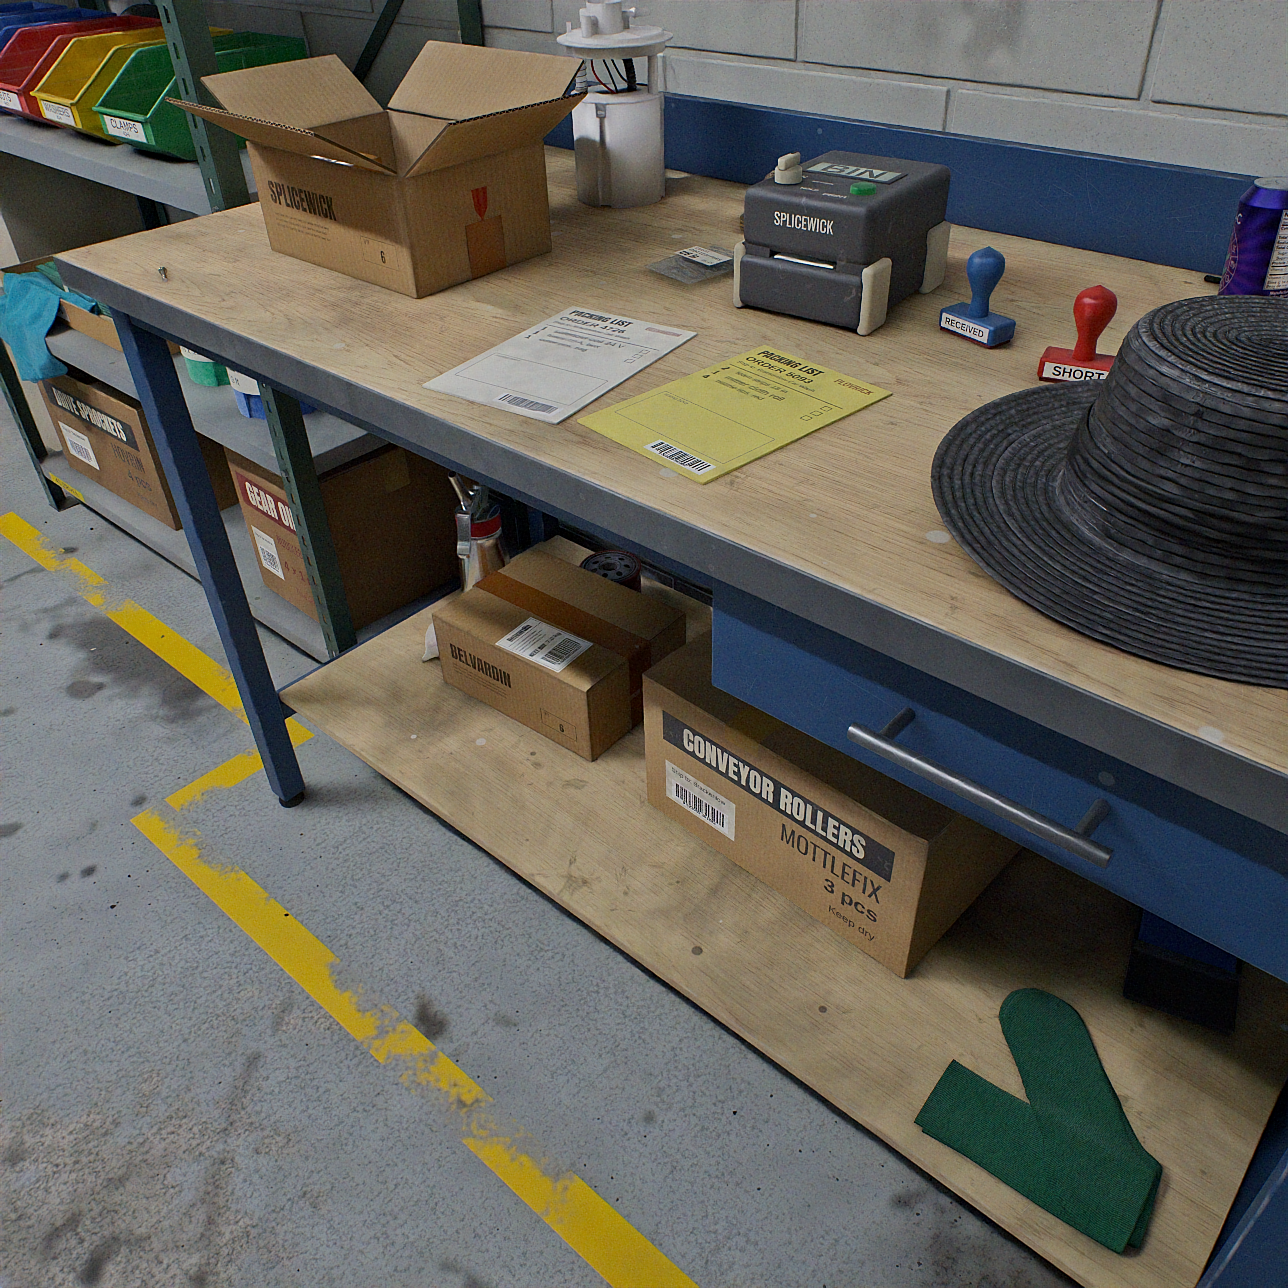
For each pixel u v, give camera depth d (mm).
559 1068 1350
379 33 1698
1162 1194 998
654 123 1251
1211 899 606
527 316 1009
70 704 1946
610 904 1284
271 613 1951
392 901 1568
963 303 952
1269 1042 1118
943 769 643
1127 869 635
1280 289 889
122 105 1562
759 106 1305
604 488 745
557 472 770
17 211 2302
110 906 1571
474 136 972
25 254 2344
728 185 1358
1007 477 707
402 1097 1324
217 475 2214
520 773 1466
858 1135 1271
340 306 1044
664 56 1379
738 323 981
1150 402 600
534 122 1018
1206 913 612
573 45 1188
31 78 1672
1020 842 683
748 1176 1236
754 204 947
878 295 935
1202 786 539
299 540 1694
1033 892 1282
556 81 1104
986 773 674
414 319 1011
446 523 1955
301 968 1477
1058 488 694
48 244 2374
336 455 1648
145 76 1572
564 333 967
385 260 1056
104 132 1558
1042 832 608
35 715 1924
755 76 1304
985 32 1106
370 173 1007
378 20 1686
